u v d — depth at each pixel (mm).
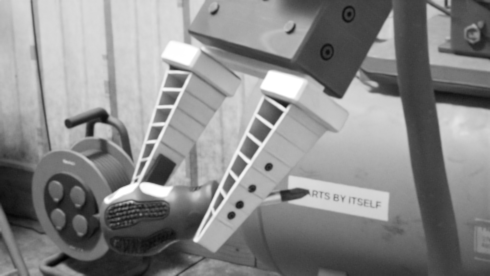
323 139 2539
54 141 3637
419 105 583
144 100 3439
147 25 3368
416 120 585
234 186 656
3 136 3727
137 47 3400
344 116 662
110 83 3463
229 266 3396
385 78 2500
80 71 3518
